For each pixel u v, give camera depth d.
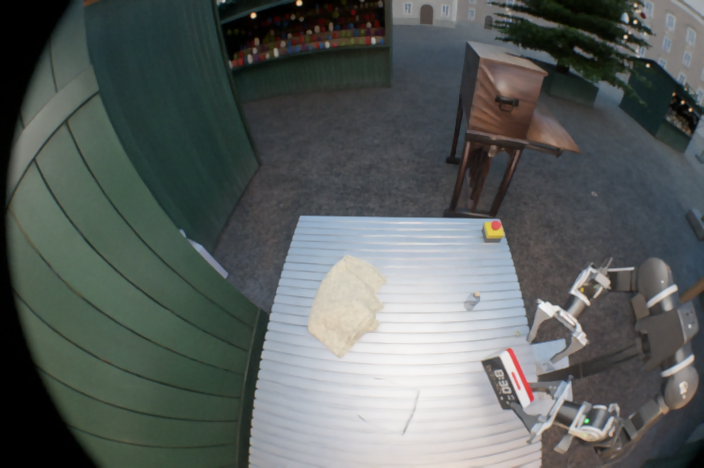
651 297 0.307
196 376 0.540
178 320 0.535
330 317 0.664
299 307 0.739
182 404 0.413
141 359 0.323
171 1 0.656
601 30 2.974
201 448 0.378
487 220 0.980
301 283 0.788
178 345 0.503
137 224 0.408
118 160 0.319
